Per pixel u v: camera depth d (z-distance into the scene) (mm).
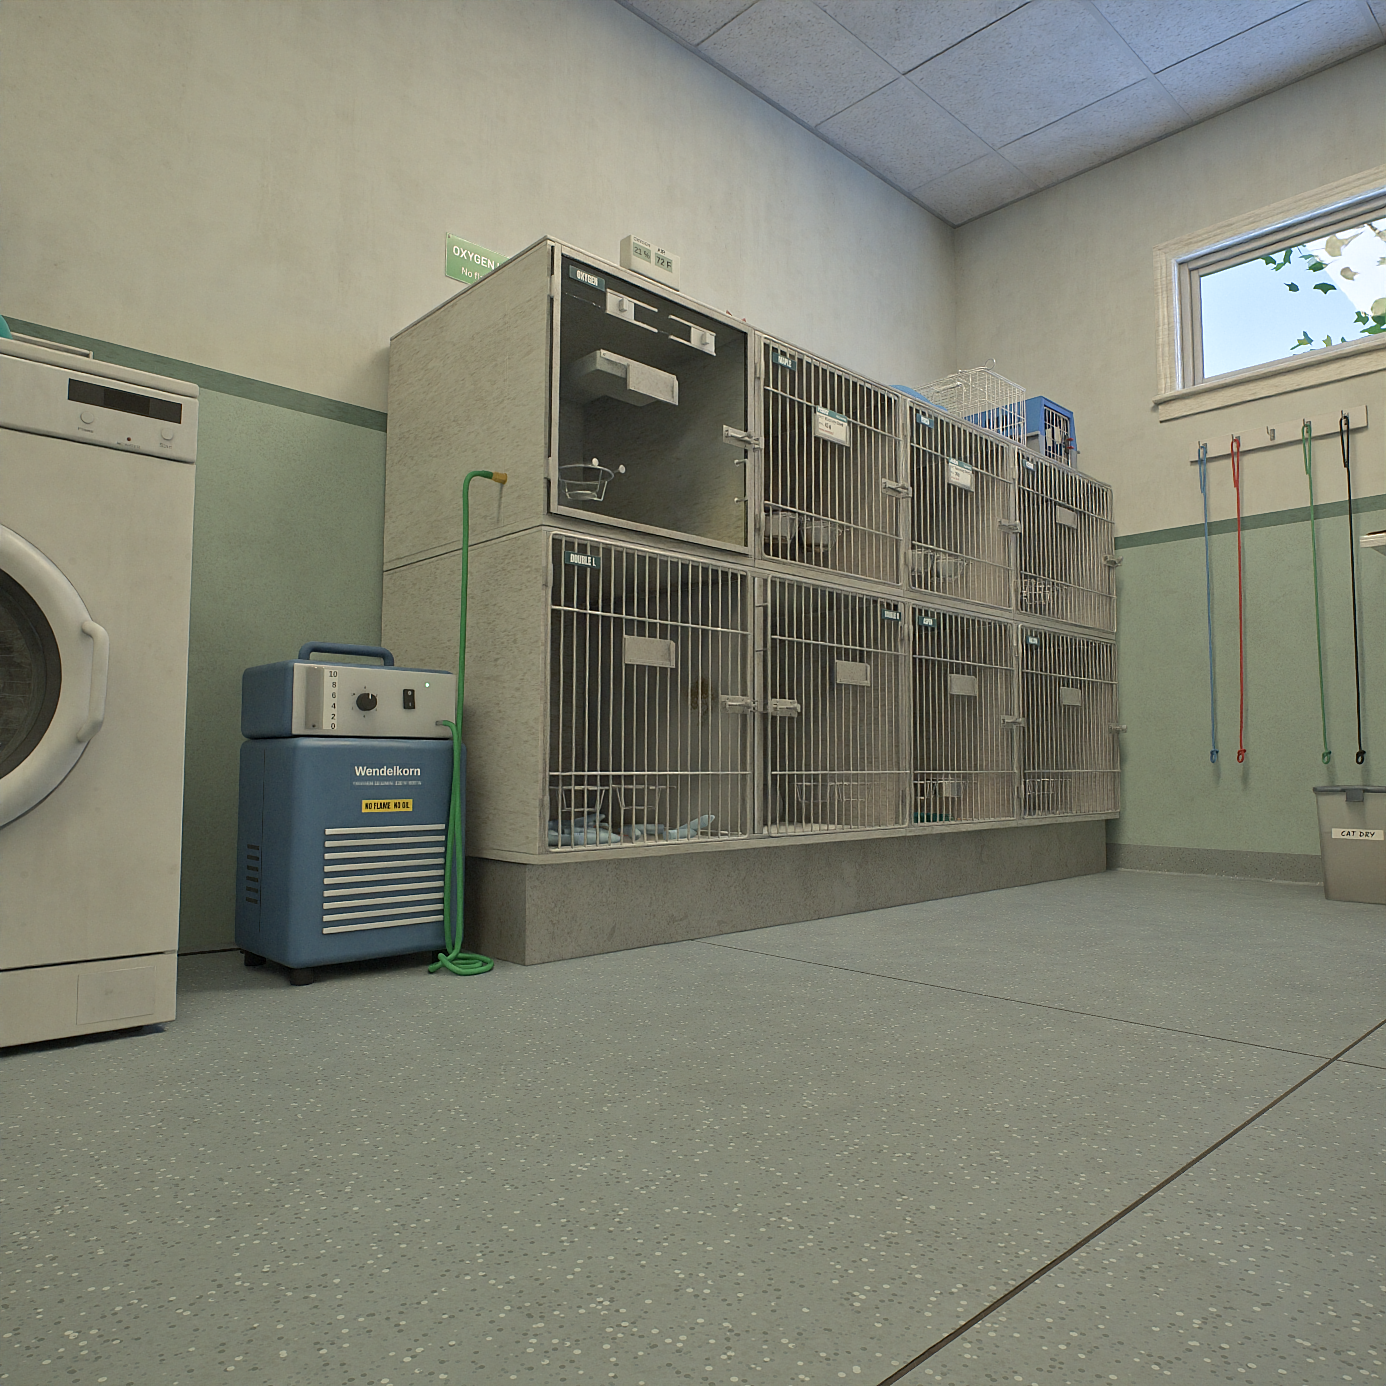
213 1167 965
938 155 3880
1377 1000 1666
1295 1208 881
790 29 3210
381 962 1974
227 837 2192
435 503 2277
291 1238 822
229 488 2227
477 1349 667
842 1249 810
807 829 2674
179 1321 695
